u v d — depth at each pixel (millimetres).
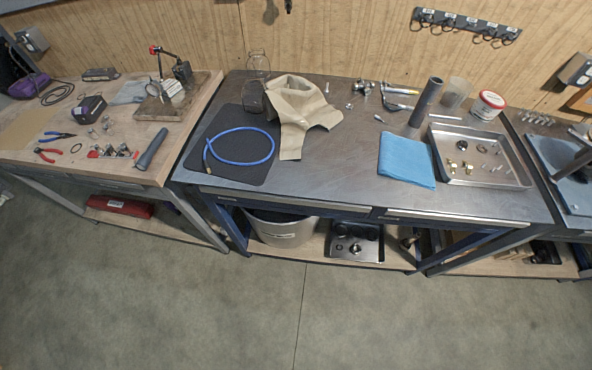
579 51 529
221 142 629
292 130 642
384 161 571
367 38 685
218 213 786
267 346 1057
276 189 545
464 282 1201
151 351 1015
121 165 593
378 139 637
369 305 1165
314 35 708
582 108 653
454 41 626
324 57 773
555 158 591
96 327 1059
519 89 698
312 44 737
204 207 1339
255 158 595
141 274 1249
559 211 496
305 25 682
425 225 642
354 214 639
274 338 1079
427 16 568
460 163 586
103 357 976
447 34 614
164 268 1277
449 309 1122
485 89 678
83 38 766
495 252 759
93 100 698
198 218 904
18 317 1041
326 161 591
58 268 1235
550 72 614
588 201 496
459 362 964
